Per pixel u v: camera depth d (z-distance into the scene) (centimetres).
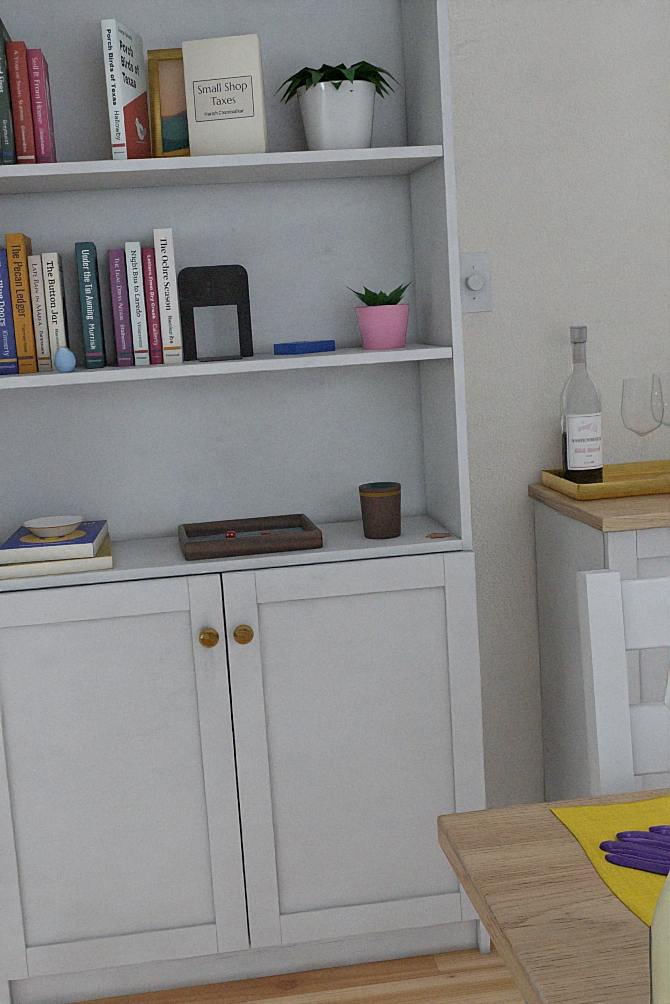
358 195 235.7
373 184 235.8
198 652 213.0
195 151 211.0
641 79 241.8
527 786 259.9
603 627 123.1
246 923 221.3
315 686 217.6
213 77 208.3
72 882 216.5
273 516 236.3
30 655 209.7
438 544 218.4
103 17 224.6
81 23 224.2
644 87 242.1
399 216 237.4
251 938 221.9
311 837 221.6
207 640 209.6
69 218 228.8
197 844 218.7
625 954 85.5
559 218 243.5
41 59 209.4
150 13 225.7
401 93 234.1
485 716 256.3
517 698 256.7
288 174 222.9
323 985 224.1
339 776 220.7
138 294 216.3
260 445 239.9
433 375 230.2
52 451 234.4
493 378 246.2
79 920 217.7
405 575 216.3
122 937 218.4
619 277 246.9
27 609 207.7
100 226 229.8
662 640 124.6
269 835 219.6
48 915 216.7
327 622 216.3
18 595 207.2
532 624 254.8
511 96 238.7
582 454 235.8
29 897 215.8
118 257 215.5
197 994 223.7
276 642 215.5
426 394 237.5
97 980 223.6
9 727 211.0
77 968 218.1
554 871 98.3
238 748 216.4
